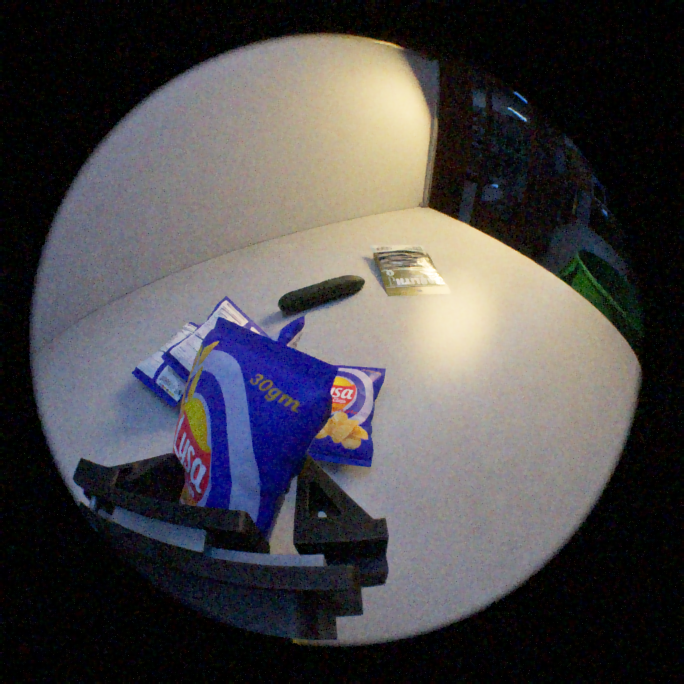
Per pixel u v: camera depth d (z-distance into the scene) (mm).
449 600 195
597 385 416
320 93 581
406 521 287
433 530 275
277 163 673
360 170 832
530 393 417
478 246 831
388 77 620
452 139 987
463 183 1207
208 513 64
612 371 439
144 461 103
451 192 1202
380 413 401
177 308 573
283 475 100
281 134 620
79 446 306
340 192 848
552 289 675
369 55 523
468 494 305
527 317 570
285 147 652
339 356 480
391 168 891
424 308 578
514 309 590
